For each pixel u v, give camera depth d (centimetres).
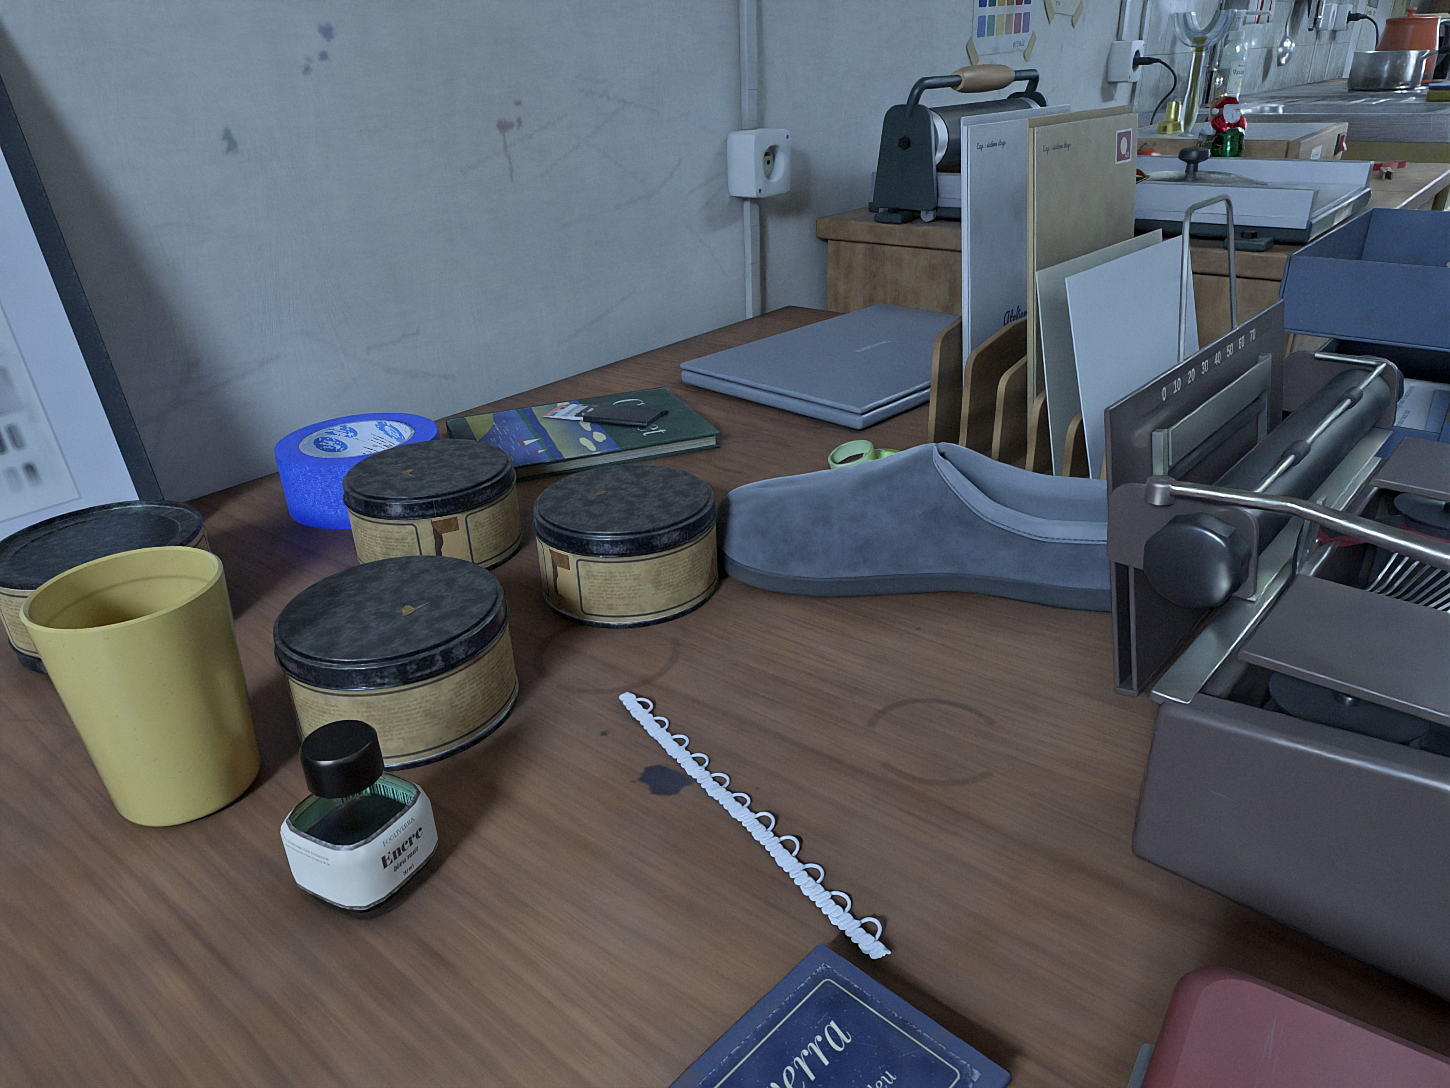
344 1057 32.4
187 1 68.4
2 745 48.5
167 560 43.9
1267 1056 23.5
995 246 72.9
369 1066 32.1
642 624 56.4
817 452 80.5
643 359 107.7
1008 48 157.8
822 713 48.5
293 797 44.2
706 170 112.2
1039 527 54.5
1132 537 43.1
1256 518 41.1
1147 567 41.1
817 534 57.7
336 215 80.5
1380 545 34.8
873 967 34.9
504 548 64.2
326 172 78.9
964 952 35.3
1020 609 56.8
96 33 64.9
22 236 61.8
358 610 47.3
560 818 42.4
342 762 35.7
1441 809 30.0
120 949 36.8
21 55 62.2
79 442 64.8
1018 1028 32.5
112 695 38.8
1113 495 43.0
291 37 74.3
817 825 41.4
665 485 59.9
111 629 37.5
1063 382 69.1
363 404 86.8
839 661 52.6
